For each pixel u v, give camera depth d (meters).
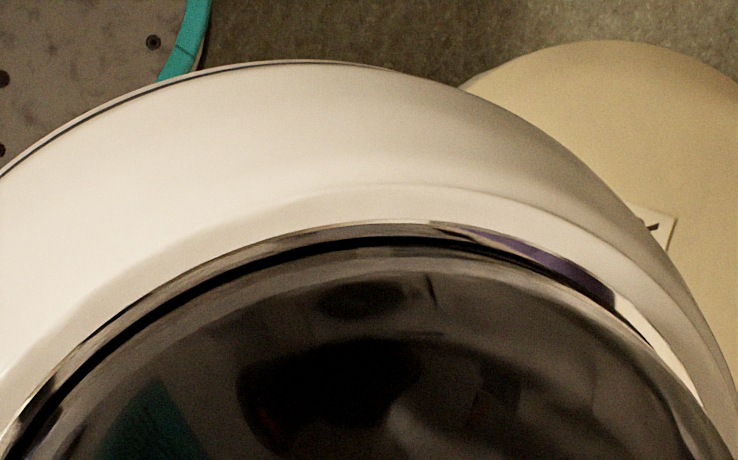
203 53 1.051
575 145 0.786
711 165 0.796
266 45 1.149
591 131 0.789
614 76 0.798
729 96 0.812
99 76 0.875
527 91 0.794
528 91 0.794
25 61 0.869
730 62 1.193
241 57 1.147
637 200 0.784
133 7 0.877
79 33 0.873
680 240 0.787
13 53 0.869
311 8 1.153
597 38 1.180
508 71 0.804
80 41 0.873
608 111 0.792
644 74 0.801
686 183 0.790
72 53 0.873
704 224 0.789
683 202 0.788
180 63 0.881
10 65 0.868
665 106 0.797
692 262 0.788
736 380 0.800
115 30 0.876
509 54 1.172
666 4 1.187
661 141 0.792
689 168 0.792
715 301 0.790
